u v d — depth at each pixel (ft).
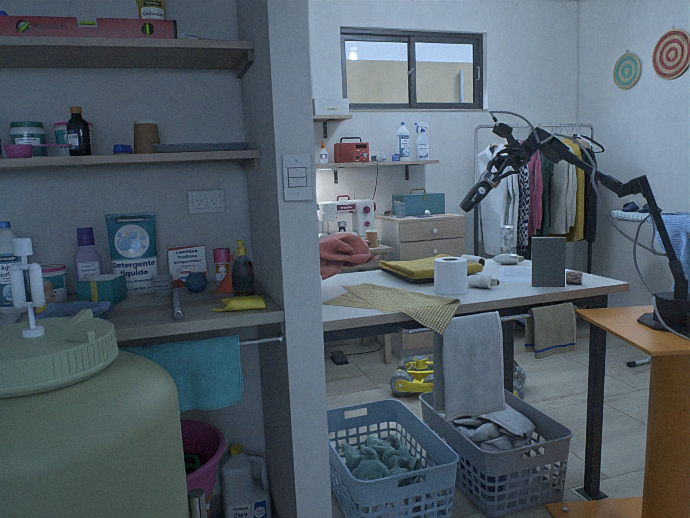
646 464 5.423
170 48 4.836
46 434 2.574
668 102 11.278
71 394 2.805
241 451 6.216
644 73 11.780
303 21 4.399
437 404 5.449
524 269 7.077
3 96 5.288
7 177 5.392
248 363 6.396
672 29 10.968
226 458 6.230
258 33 4.760
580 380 10.066
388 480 5.644
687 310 4.941
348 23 11.762
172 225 5.935
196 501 3.429
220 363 4.626
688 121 10.879
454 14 12.471
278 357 5.163
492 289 6.036
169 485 3.087
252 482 6.273
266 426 6.341
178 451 3.241
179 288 5.801
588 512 6.170
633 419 8.440
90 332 2.948
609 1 12.503
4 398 2.730
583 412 8.767
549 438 6.798
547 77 13.429
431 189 12.872
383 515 5.726
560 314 5.589
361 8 11.804
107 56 5.021
